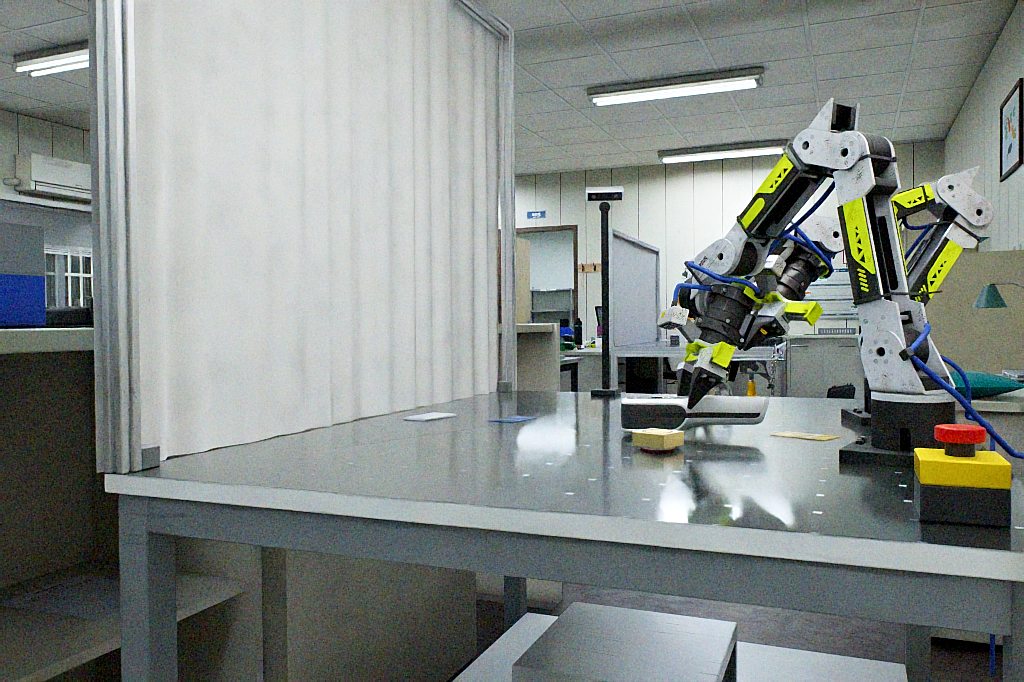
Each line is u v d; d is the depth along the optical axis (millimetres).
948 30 4824
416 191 1708
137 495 960
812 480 883
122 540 971
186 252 1105
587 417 1489
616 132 7339
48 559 1511
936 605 638
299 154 1327
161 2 1062
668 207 8832
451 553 801
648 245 6977
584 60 5316
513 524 764
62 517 1538
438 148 1782
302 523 869
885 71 5610
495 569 783
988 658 2343
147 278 1038
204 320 1131
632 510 750
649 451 1091
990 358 4060
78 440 1570
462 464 1004
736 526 688
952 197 1346
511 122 2068
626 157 8457
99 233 972
